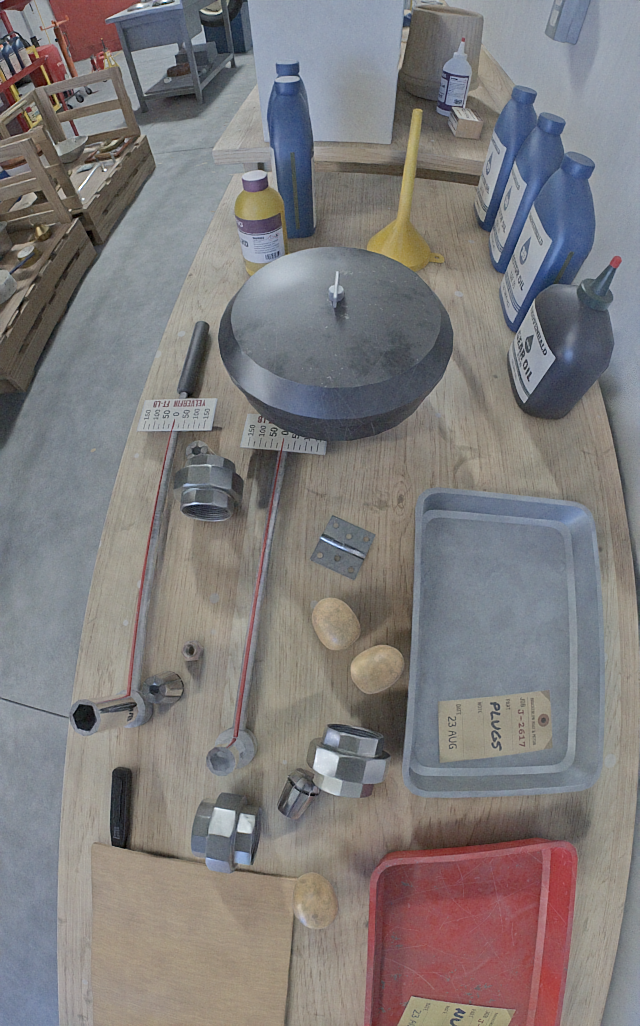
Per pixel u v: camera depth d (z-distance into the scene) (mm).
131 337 1642
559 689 362
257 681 376
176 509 432
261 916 300
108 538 423
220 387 480
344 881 315
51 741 1135
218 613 397
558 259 376
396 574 406
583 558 381
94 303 1735
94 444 1472
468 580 399
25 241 1600
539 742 346
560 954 251
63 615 1268
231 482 379
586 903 292
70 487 1417
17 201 1842
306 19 457
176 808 338
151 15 1847
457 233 578
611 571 401
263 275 372
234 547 418
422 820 332
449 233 578
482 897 301
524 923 289
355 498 432
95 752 353
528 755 344
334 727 344
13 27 3174
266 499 433
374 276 362
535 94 386
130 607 400
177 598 402
